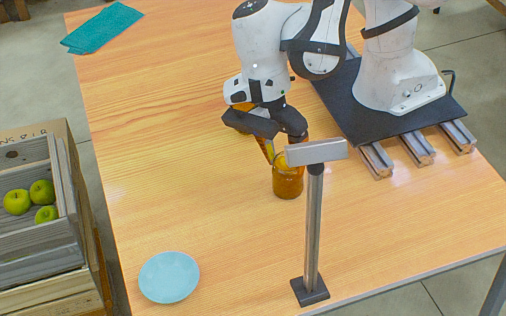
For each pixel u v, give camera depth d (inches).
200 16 72.73
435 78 57.33
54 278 57.77
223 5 74.20
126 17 72.56
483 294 79.02
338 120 56.44
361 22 70.49
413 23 52.04
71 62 117.57
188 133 58.70
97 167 97.74
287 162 35.20
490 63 112.10
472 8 124.81
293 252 48.61
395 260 47.70
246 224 50.76
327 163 55.21
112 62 67.10
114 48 68.91
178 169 55.45
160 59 67.12
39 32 125.17
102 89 63.90
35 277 57.38
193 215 51.65
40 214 59.81
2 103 109.84
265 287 46.48
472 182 52.94
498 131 99.71
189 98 62.31
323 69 40.94
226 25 71.19
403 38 52.25
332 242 49.13
